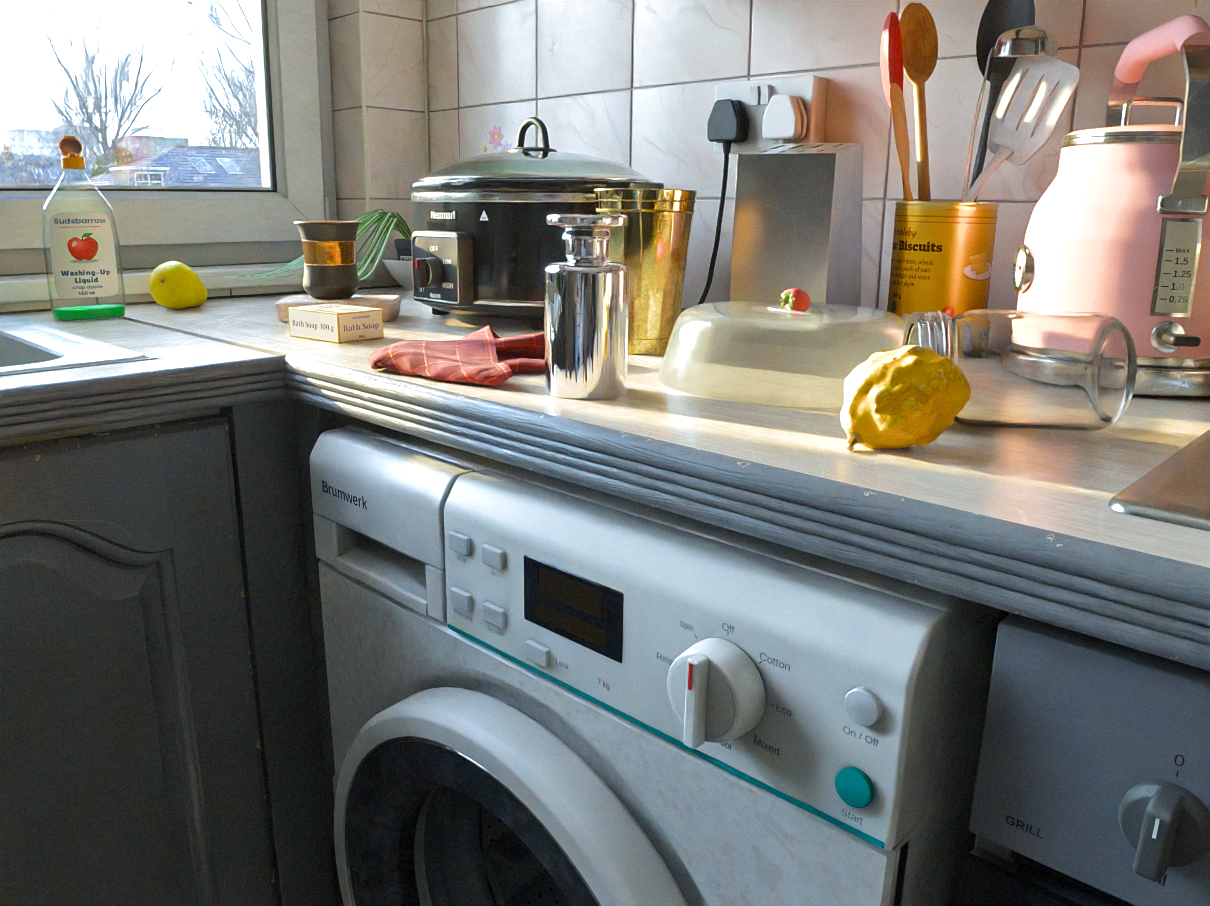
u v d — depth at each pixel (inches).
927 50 38.21
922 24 38.06
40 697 31.28
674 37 49.26
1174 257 27.71
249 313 49.14
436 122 64.65
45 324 44.36
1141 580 15.13
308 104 61.92
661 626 22.47
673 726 22.78
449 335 41.08
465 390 28.73
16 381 29.68
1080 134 29.68
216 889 37.55
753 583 20.83
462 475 28.34
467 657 28.84
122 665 33.17
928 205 35.72
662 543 22.84
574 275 26.63
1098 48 35.25
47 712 31.54
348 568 33.00
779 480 20.03
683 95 49.53
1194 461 20.43
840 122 43.47
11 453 29.41
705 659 20.27
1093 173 29.30
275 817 39.00
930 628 18.24
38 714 31.33
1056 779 17.33
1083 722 16.79
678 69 49.46
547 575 25.09
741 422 24.79
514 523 26.06
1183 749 15.62
